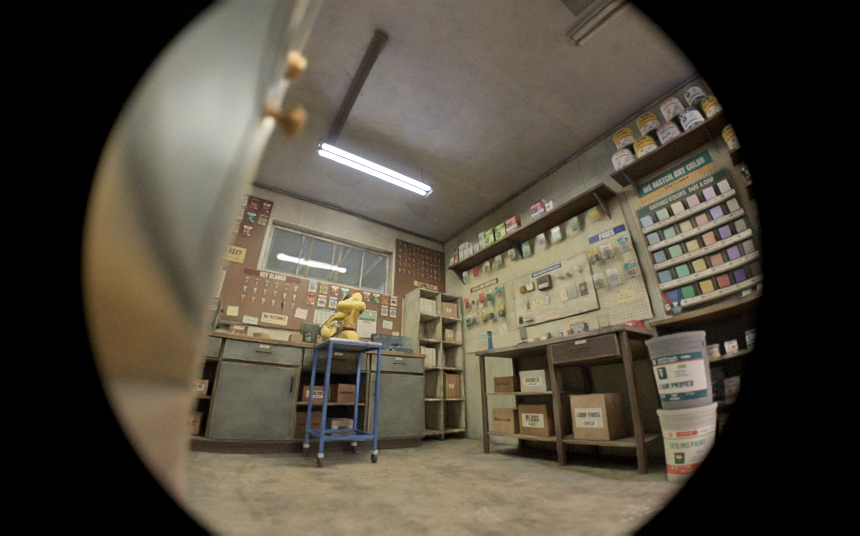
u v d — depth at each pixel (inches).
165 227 5.22
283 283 126.24
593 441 69.56
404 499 52.54
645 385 78.09
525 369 115.72
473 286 153.20
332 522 40.46
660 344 55.63
